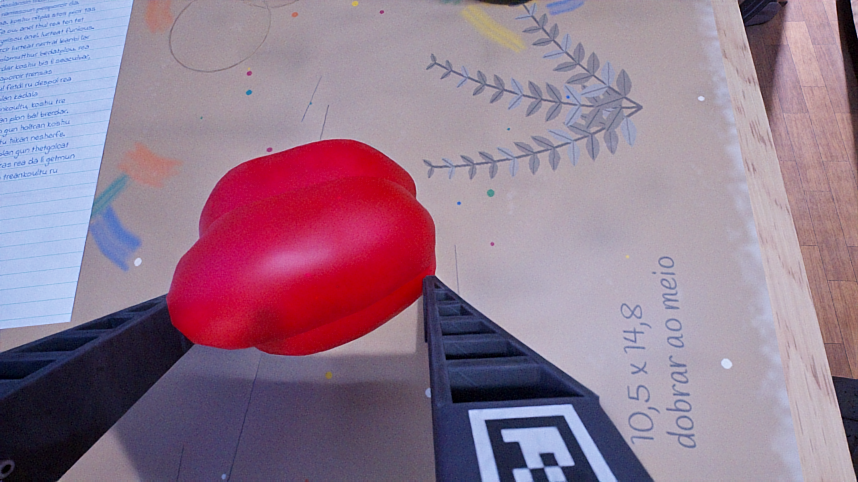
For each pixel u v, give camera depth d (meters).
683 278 0.154
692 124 0.174
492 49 0.195
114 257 0.177
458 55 0.196
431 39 0.200
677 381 0.143
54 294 0.173
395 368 0.152
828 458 0.133
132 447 0.151
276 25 0.212
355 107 0.191
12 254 0.181
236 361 0.158
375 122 0.188
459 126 0.183
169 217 0.181
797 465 0.132
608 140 0.175
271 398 0.153
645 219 0.163
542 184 0.171
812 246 0.869
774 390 0.140
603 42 0.191
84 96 0.207
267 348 0.117
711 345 0.146
